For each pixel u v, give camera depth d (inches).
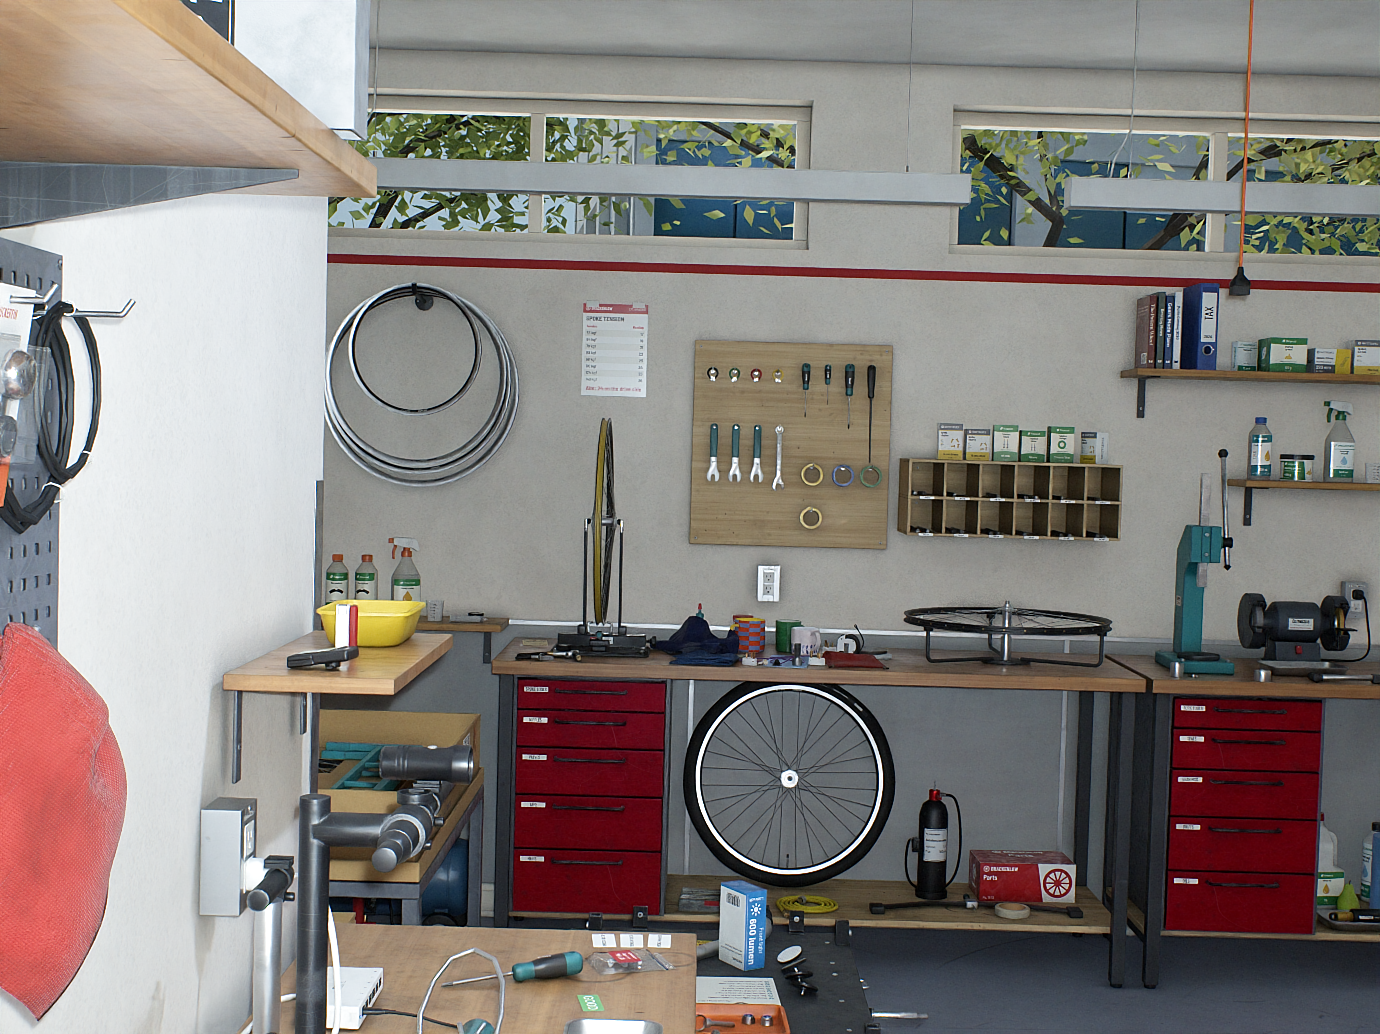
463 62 225.34
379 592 228.31
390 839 61.45
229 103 40.55
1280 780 204.83
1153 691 203.28
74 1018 60.53
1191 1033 190.61
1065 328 226.59
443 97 230.24
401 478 224.72
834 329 226.68
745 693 224.36
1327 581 227.91
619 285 226.51
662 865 206.10
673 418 227.23
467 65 225.36
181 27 35.04
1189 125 230.11
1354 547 227.71
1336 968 216.61
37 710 45.86
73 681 46.88
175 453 70.28
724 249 226.28
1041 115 230.11
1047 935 227.72
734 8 205.61
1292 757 204.71
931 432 227.22
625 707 204.68
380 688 76.43
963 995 201.63
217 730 77.63
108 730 48.52
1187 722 204.57
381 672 78.35
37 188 50.42
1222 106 225.32
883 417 226.52
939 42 216.03
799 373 226.31
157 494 68.10
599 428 227.32
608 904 205.68
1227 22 205.57
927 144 225.63
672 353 226.87
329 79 49.17
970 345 226.72
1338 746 228.77
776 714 228.79
